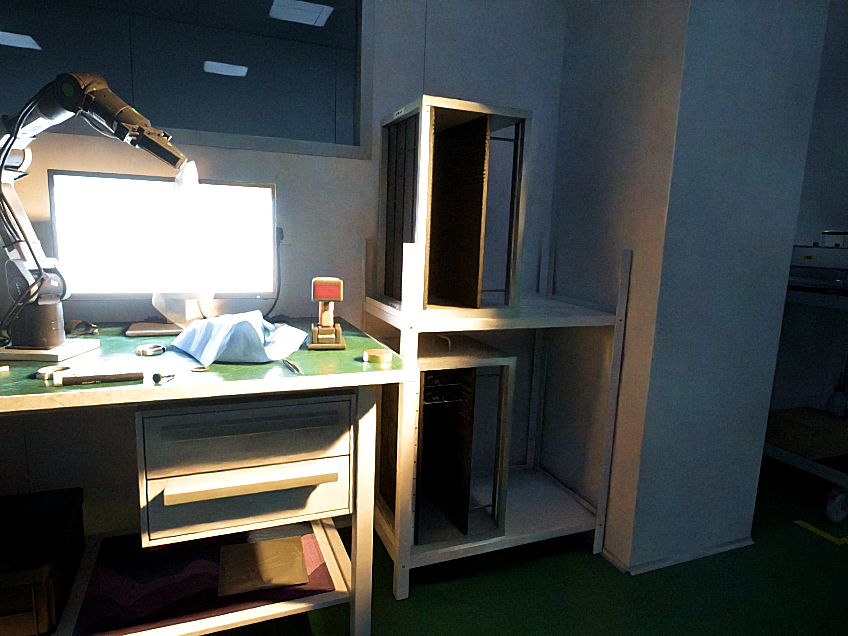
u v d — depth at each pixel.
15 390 0.879
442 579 1.620
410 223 1.494
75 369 0.985
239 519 1.097
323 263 1.720
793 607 1.553
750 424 1.792
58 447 1.525
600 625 1.452
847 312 2.775
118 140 1.457
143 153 1.484
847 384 2.786
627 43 1.628
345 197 1.712
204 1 2.748
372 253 1.752
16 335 1.096
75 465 1.549
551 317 1.559
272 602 1.231
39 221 1.421
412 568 1.667
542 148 1.949
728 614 1.514
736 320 1.684
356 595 1.223
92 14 2.886
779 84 1.587
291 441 1.111
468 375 1.538
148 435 1.006
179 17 2.975
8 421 1.470
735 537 1.861
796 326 2.642
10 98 2.815
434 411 1.782
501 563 1.710
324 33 3.135
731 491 1.812
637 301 1.620
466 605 1.511
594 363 1.807
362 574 1.220
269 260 1.454
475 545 1.593
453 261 1.622
